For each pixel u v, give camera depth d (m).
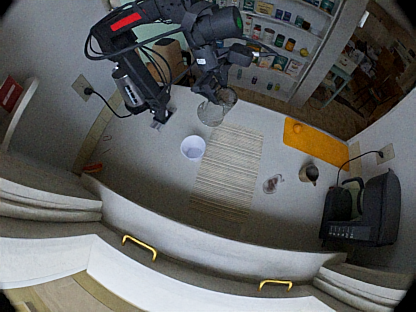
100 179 0.551
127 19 0.192
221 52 0.248
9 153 0.113
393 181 0.182
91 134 0.561
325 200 0.478
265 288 0.220
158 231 0.297
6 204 0.055
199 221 0.492
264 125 0.621
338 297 0.111
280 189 0.522
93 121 0.556
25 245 0.060
